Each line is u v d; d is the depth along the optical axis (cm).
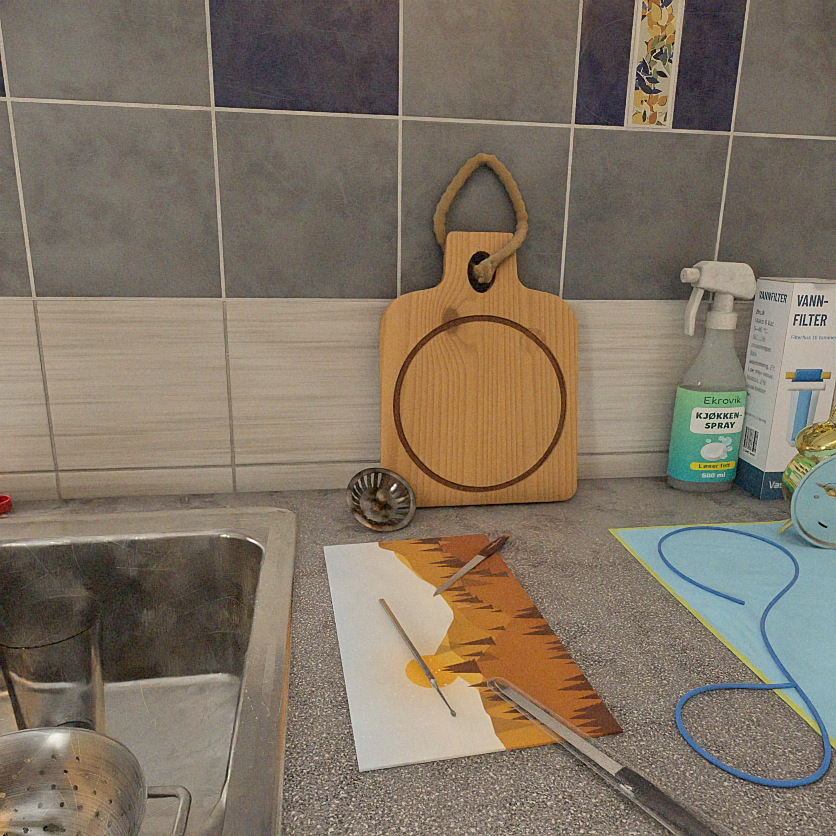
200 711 69.7
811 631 55.5
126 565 70.7
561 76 76.4
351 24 71.8
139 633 72.4
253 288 77.1
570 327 79.6
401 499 76.4
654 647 53.0
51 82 68.9
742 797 38.8
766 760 41.7
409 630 54.2
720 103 80.0
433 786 39.2
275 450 82.4
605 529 74.4
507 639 53.2
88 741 53.2
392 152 75.7
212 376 79.0
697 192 82.4
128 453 79.8
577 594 60.6
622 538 72.0
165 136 71.7
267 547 68.0
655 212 82.2
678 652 52.4
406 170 76.4
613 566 66.0
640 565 66.3
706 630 55.4
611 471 90.4
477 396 78.5
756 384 84.1
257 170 74.0
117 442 79.2
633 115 78.8
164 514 75.2
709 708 46.2
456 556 66.9
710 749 42.5
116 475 80.2
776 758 41.8
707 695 47.5
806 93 81.3
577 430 88.1
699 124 80.3
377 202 76.8
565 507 80.2
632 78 77.7
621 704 46.4
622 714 45.4
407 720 44.1
